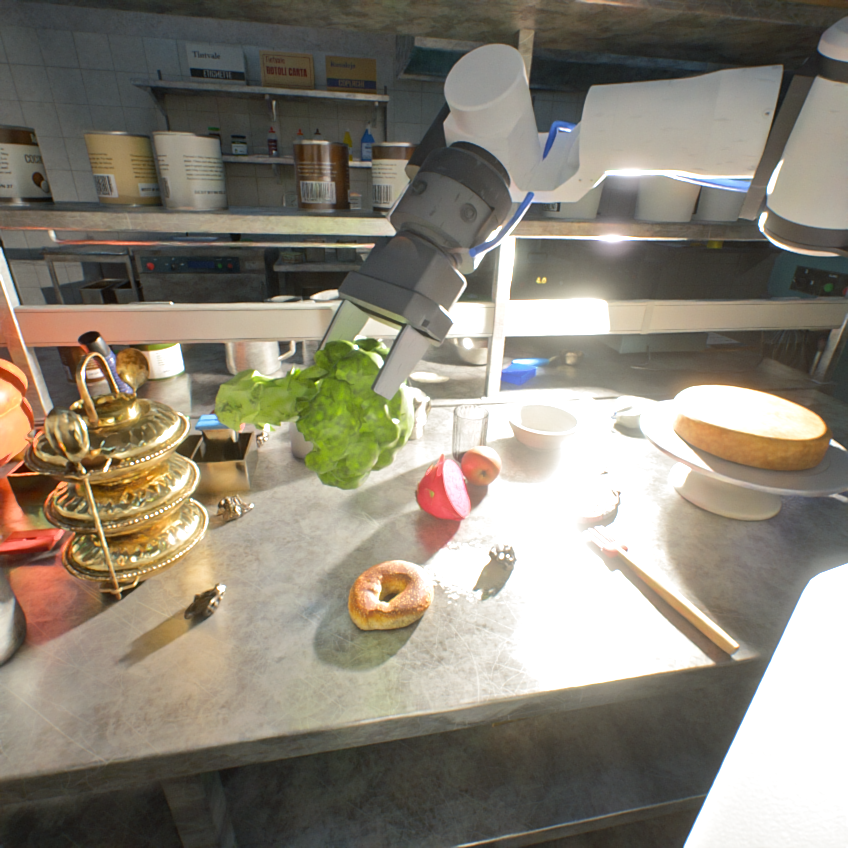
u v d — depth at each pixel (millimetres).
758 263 4463
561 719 808
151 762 430
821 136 294
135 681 490
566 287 3345
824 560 686
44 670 498
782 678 82
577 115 3661
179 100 3191
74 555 572
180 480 593
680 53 984
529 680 504
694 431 750
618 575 647
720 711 829
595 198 943
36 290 3504
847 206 307
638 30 853
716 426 721
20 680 487
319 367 425
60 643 527
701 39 891
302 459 892
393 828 664
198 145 780
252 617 566
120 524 534
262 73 2971
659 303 1151
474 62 383
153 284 2911
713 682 540
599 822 688
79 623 551
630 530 734
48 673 495
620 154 374
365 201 3648
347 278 426
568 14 787
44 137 3146
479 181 386
